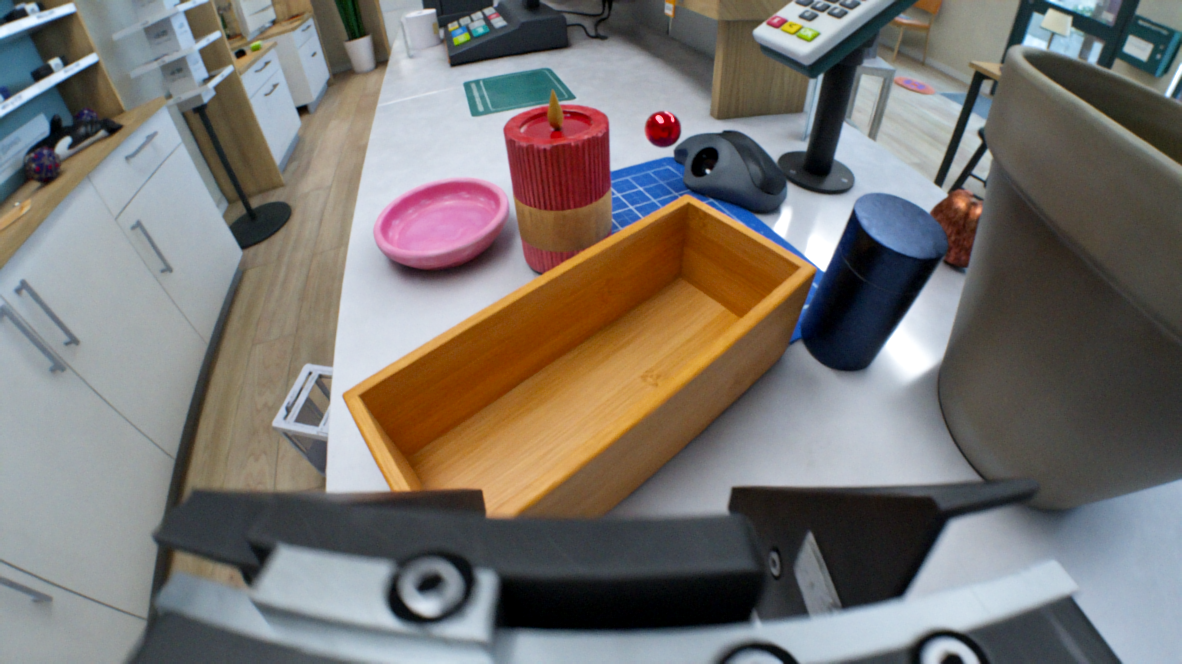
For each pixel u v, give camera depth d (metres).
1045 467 0.176
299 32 3.107
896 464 0.244
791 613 0.084
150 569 0.876
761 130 0.559
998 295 0.184
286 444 1.295
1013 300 0.171
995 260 0.184
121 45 1.452
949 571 0.195
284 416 1.030
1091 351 0.130
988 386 0.202
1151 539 0.172
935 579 0.194
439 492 0.106
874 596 0.056
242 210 2.368
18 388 0.628
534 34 0.827
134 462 0.951
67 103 1.125
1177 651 0.125
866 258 0.235
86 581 0.662
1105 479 0.149
